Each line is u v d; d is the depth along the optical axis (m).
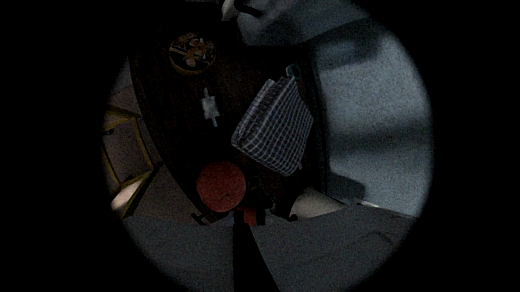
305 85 0.374
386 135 0.236
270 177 0.294
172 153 0.154
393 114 0.201
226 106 0.203
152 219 0.052
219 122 0.199
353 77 0.245
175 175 0.159
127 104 0.482
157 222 0.050
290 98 0.208
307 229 0.058
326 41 0.242
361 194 0.370
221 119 0.200
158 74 0.120
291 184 0.356
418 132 0.157
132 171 0.553
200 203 0.189
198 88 0.166
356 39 0.183
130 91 0.478
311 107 0.400
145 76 0.107
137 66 0.093
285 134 0.211
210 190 0.134
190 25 0.116
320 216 0.072
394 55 0.136
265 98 0.197
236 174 0.161
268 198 0.289
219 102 0.193
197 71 0.141
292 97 0.215
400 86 0.159
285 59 0.277
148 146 0.636
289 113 0.218
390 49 0.135
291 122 0.221
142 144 0.488
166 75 0.128
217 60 0.175
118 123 0.366
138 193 0.288
